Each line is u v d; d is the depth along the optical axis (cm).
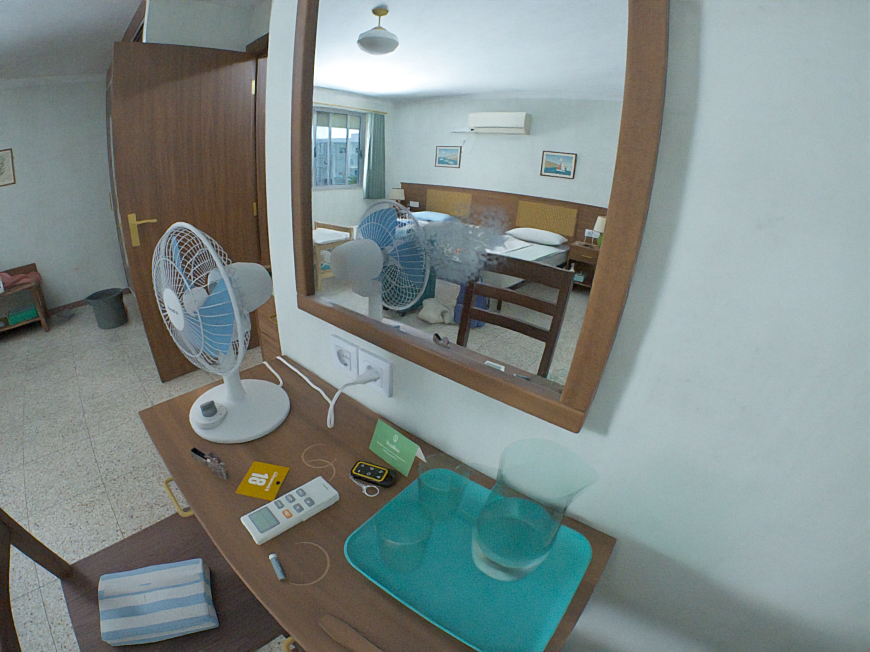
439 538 47.3
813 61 16.9
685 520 38.7
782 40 18.0
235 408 67.0
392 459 61.3
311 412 73.6
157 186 154.5
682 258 32.3
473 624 34.7
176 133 151.3
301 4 49.5
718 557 35.9
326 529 47.6
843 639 21.5
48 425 136.9
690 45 23.9
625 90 28.1
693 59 24.4
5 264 212.4
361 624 34.3
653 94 26.6
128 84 120.8
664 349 36.2
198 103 153.4
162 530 66.1
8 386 156.2
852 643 20.4
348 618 34.9
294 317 85.8
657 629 45.0
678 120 27.9
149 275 166.6
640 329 37.5
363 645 30.7
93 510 101.7
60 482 108.2
